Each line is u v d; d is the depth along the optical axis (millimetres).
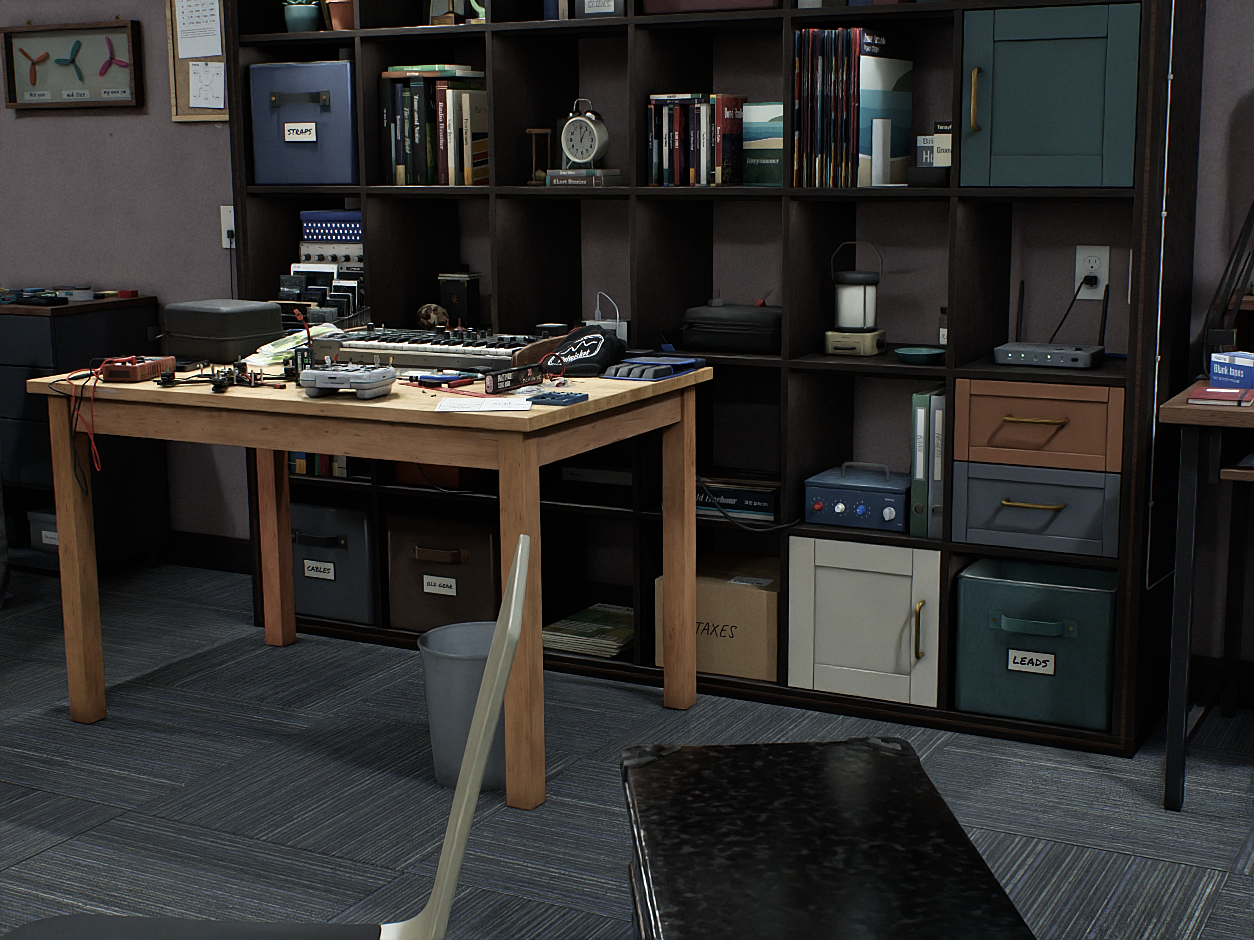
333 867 2946
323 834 3087
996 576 3803
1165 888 2829
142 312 4908
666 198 3704
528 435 3068
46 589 4820
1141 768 3367
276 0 4257
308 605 4348
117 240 5001
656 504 3923
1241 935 2660
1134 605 3364
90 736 3614
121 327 4841
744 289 4109
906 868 2065
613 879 2886
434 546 4135
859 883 2025
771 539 4183
